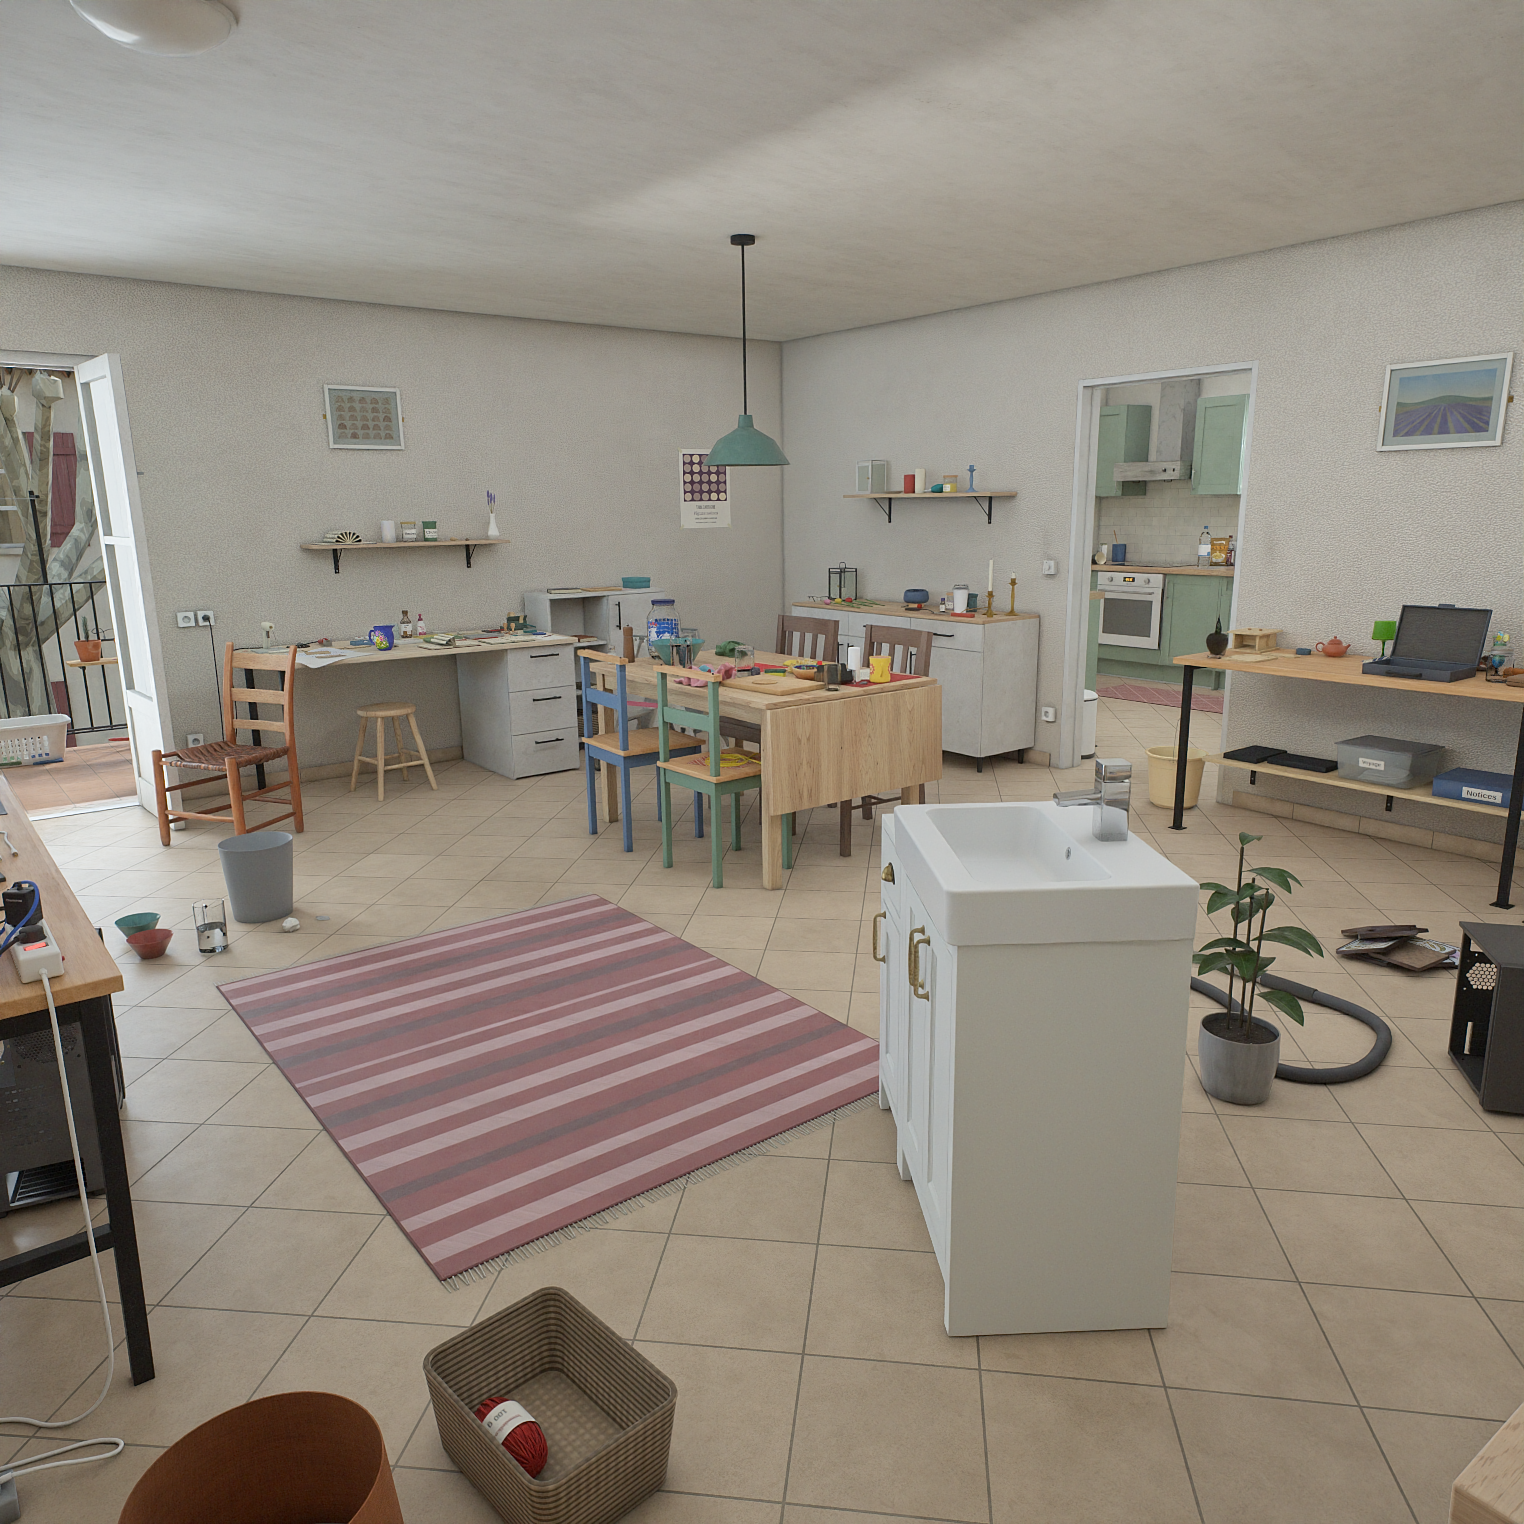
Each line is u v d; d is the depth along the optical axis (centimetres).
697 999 349.1
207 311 565.5
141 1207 252.0
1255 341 518.8
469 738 670.0
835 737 442.6
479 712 653.0
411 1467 183.6
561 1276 226.9
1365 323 481.6
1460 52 285.8
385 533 620.8
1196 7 254.6
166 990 363.2
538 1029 330.9
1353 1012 332.8
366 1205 250.8
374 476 626.4
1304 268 497.8
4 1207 248.6
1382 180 400.1
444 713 673.6
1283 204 429.2
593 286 567.4
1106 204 422.5
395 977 368.6
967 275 551.8
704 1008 342.9
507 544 679.4
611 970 371.5
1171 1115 201.4
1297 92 310.0
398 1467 183.6
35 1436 191.9
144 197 401.6
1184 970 195.4
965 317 646.6
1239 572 540.2
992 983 194.0
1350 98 316.0
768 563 798.8
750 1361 204.1
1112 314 573.4
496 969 373.7
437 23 257.0
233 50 272.4
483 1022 335.9
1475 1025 307.9
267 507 596.5
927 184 390.8
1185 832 516.8
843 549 754.9
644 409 719.3
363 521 626.8
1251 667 478.5
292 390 594.3
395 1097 294.6
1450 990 351.9
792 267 526.3
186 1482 160.8
